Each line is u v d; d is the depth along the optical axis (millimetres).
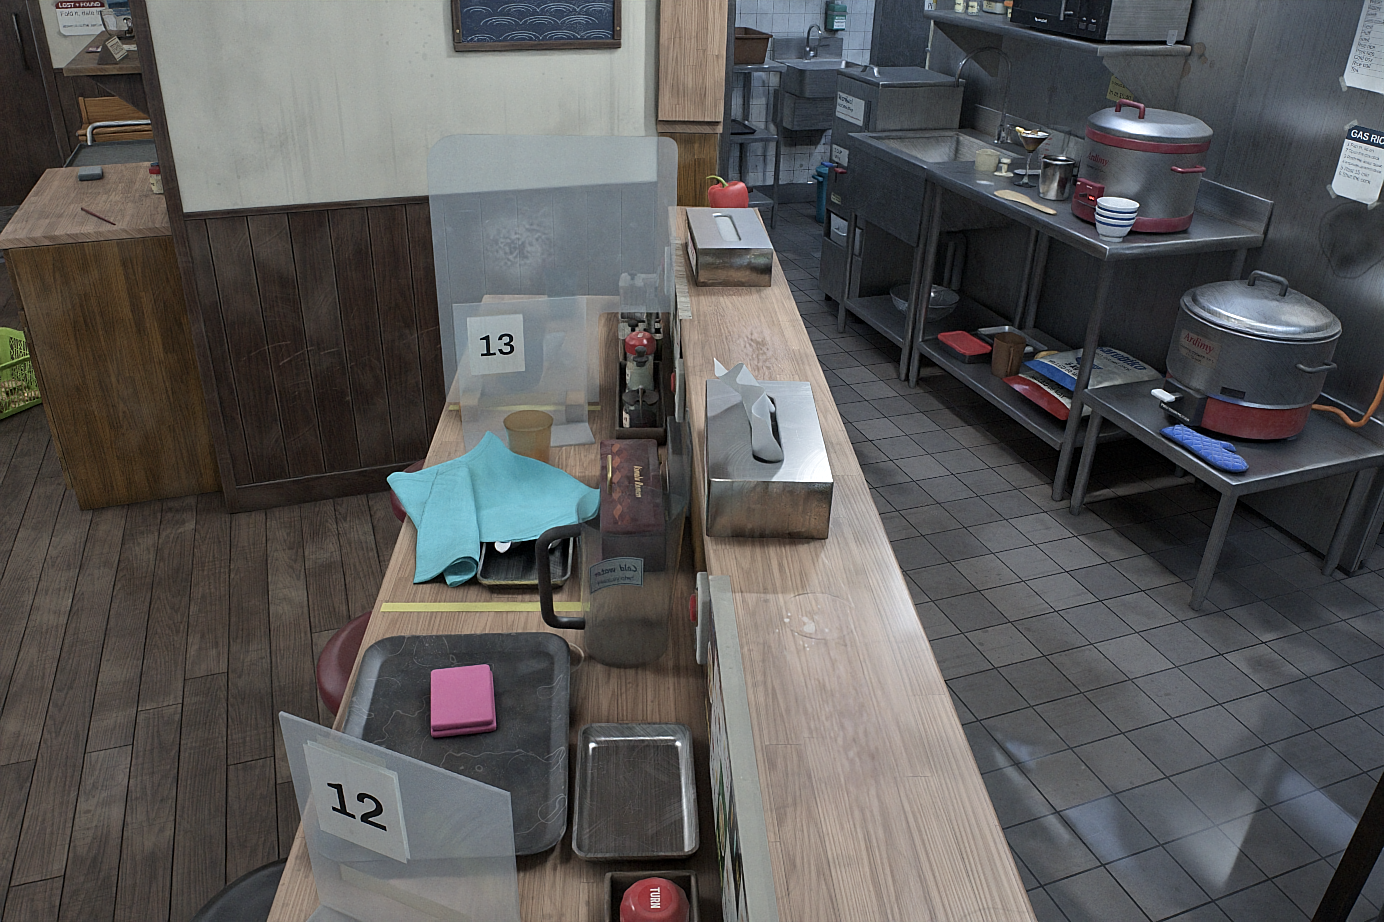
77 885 1974
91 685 2473
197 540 3035
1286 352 2685
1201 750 2396
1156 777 2318
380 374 3141
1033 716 2487
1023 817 2209
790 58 6076
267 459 3136
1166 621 2831
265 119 2714
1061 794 2268
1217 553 2784
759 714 867
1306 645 2751
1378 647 2749
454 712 1115
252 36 2616
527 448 1686
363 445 3224
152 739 2326
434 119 2864
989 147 4156
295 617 2735
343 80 2738
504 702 1157
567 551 1418
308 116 2748
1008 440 3756
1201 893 2041
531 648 1238
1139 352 3722
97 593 2794
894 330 4228
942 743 843
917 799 789
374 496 3285
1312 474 2750
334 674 1628
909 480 3477
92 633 2645
